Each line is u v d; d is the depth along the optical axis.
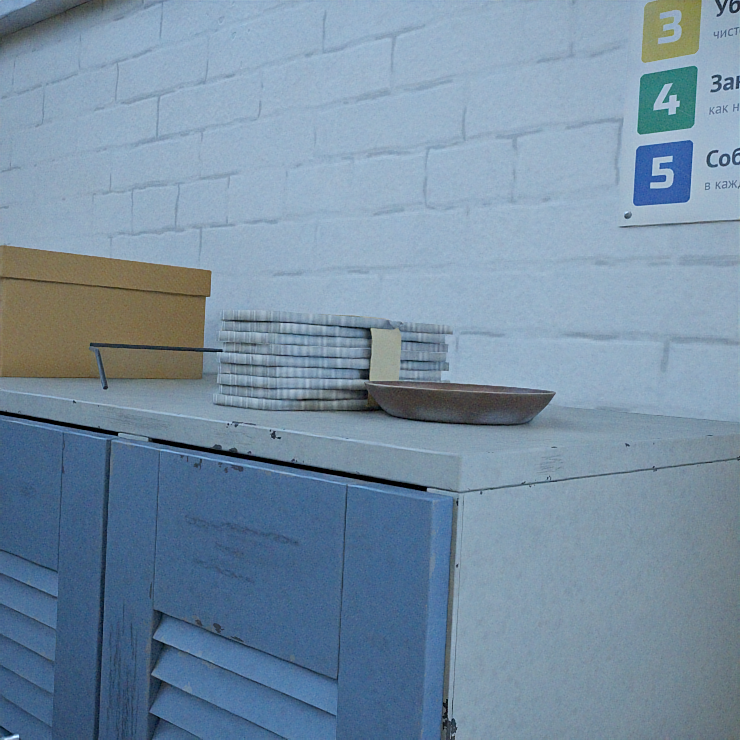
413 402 0.679
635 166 0.961
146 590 0.637
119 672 0.658
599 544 0.587
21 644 0.758
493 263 1.085
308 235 1.300
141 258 1.580
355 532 0.506
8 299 1.042
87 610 0.688
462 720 0.494
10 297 1.044
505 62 1.078
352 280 1.240
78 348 1.110
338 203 1.260
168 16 1.536
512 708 0.527
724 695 0.742
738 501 0.741
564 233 1.021
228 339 0.750
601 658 0.597
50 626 0.727
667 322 0.939
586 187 1.003
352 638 0.507
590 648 0.586
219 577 0.584
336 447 0.542
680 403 0.928
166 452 0.624
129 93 1.612
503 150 1.078
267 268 1.358
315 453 0.554
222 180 1.433
